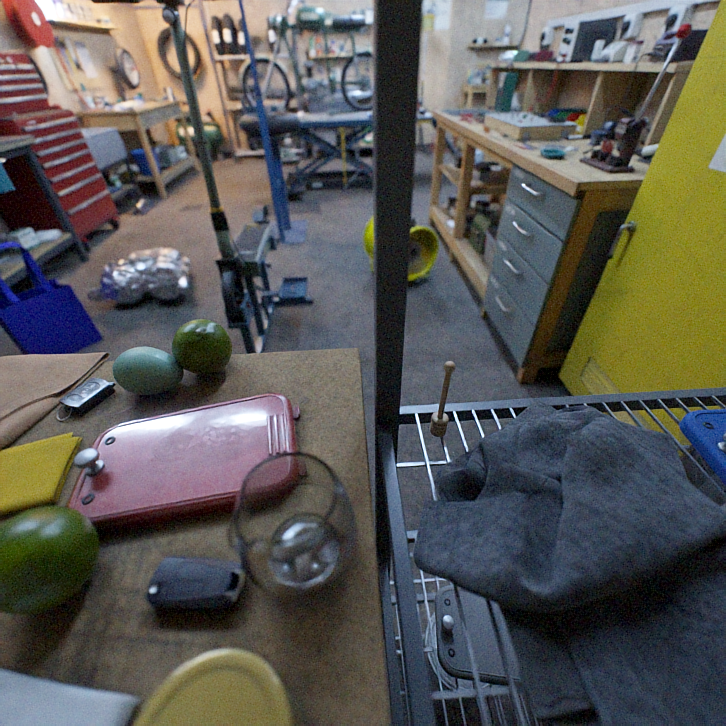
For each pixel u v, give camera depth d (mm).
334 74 5361
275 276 2707
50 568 247
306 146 6166
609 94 1672
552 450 384
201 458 360
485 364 1872
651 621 287
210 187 1392
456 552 321
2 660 253
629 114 1390
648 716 240
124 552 308
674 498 324
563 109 2114
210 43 5302
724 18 871
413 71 240
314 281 2629
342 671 244
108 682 243
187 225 3624
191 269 2836
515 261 1686
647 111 1653
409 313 2267
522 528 300
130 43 4899
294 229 3440
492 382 1768
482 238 2409
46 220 2914
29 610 246
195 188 4716
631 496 325
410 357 1931
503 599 277
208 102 5742
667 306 1071
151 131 5318
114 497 330
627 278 1218
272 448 367
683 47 1309
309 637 259
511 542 294
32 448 387
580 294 1480
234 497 328
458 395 1705
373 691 236
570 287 1456
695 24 1411
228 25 4827
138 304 2436
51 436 408
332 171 4923
